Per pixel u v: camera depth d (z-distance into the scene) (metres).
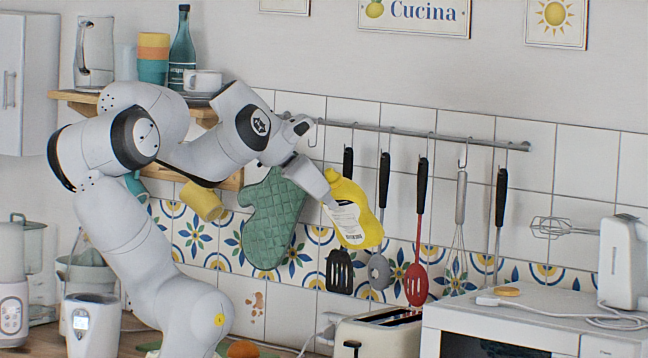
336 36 4.082
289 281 4.206
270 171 4.135
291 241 4.192
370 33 4.024
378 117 4.017
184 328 3.140
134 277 3.133
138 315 3.260
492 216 3.857
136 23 4.449
